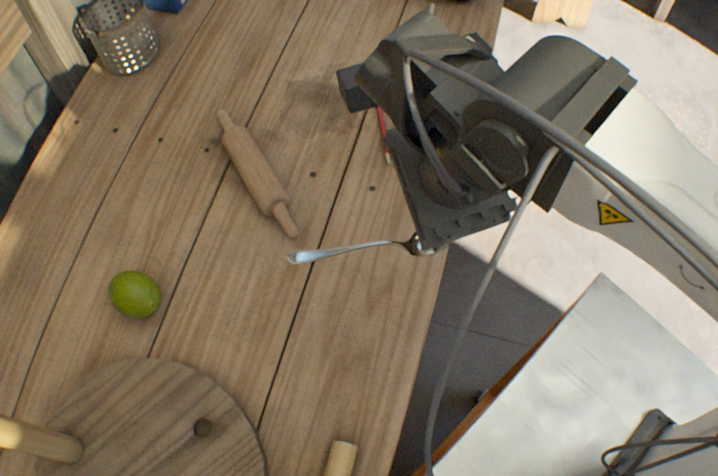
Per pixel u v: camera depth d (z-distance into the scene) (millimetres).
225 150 830
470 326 1622
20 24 734
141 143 839
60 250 768
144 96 878
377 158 821
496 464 629
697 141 1888
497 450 636
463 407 1527
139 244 769
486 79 333
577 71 277
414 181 449
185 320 725
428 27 332
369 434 665
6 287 744
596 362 676
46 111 982
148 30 862
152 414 645
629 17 2147
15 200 804
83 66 923
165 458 623
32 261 761
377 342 711
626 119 265
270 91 875
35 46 839
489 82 334
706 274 216
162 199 798
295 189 802
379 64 345
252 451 628
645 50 2069
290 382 691
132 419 642
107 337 714
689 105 1957
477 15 941
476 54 329
